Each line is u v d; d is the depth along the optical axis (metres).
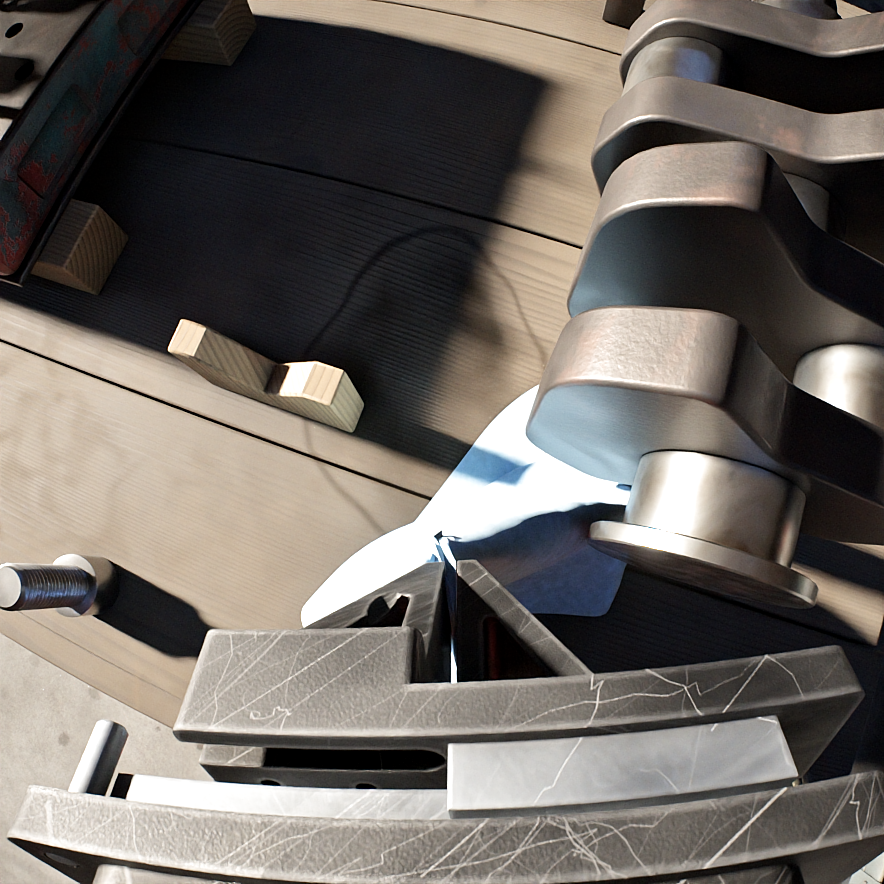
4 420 0.289
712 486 0.154
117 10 0.247
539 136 0.307
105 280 0.300
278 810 0.065
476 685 0.068
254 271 0.297
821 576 0.252
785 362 0.196
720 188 0.137
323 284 0.294
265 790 0.067
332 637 0.077
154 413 0.284
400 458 0.273
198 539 0.270
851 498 0.146
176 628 0.262
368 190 0.304
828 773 0.233
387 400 0.279
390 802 0.065
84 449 0.283
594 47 0.322
